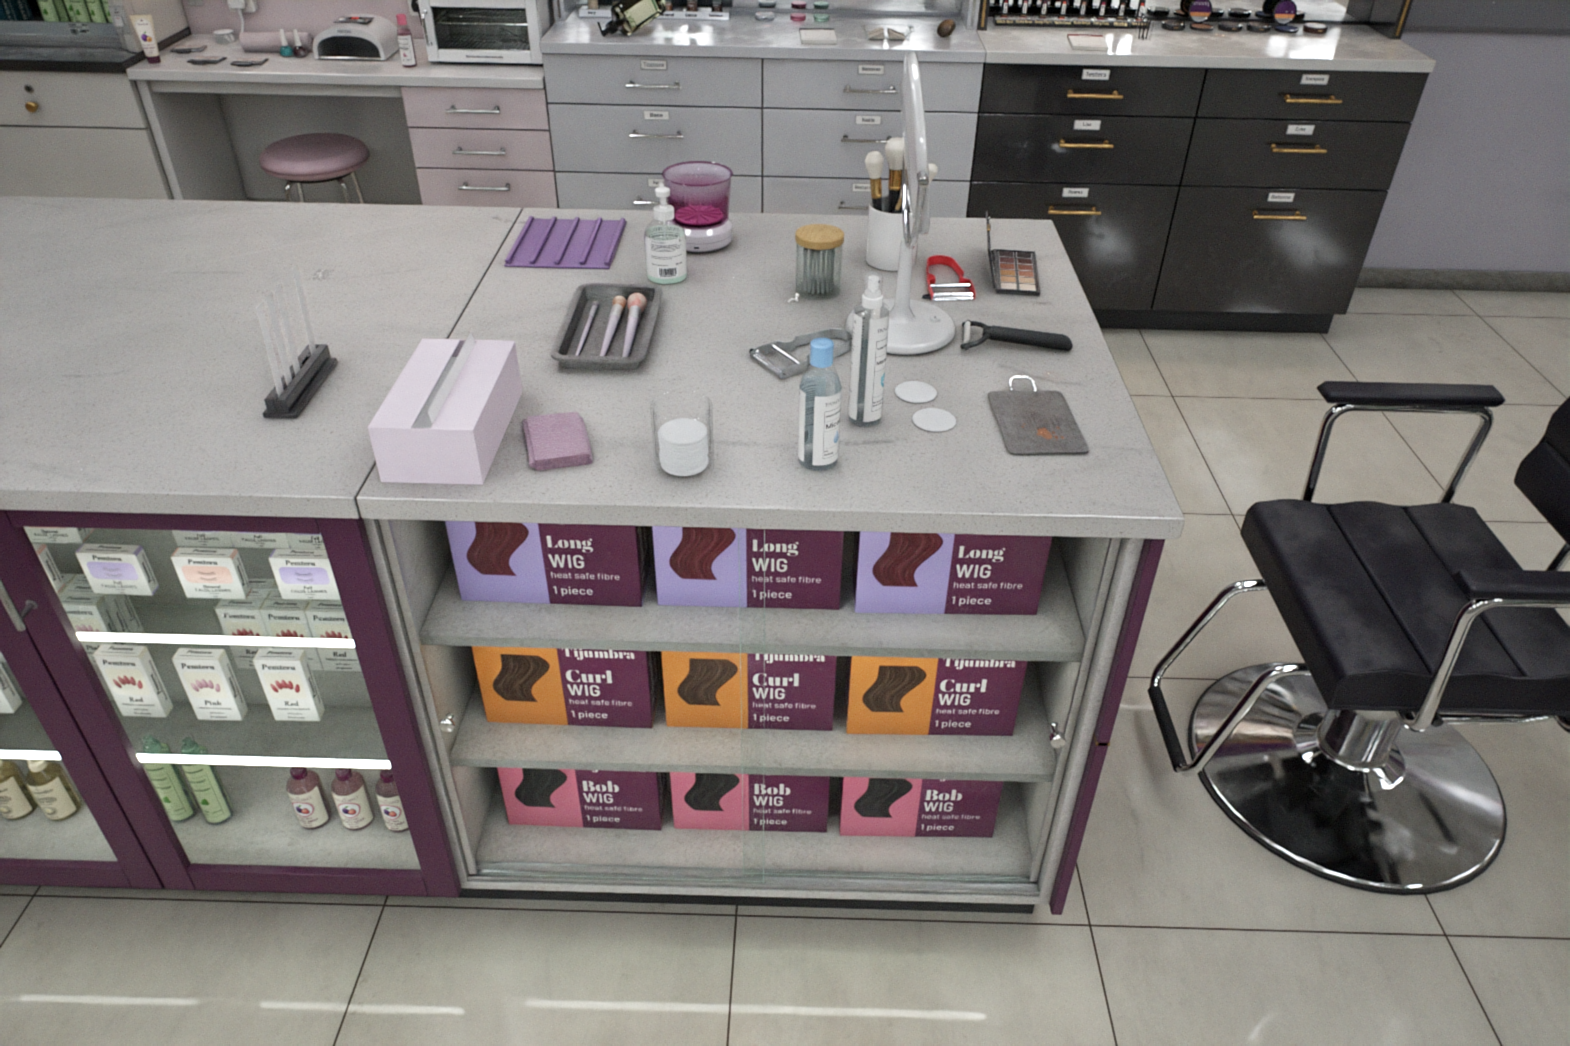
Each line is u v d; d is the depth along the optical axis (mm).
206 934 1835
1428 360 3521
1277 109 3169
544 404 1437
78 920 1852
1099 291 3515
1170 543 2732
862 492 1289
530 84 3162
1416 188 3743
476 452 1262
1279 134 3211
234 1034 1699
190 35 3479
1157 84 3136
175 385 1461
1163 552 2702
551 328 1609
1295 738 2153
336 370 1500
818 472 1321
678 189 1773
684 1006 1747
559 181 3340
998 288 1724
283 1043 1689
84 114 3251
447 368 1398
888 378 1506
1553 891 1942
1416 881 1935
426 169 3327
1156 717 2127
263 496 1267
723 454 1349
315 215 1940
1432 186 3738
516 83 3161
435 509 1272
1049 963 1816
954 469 1330
